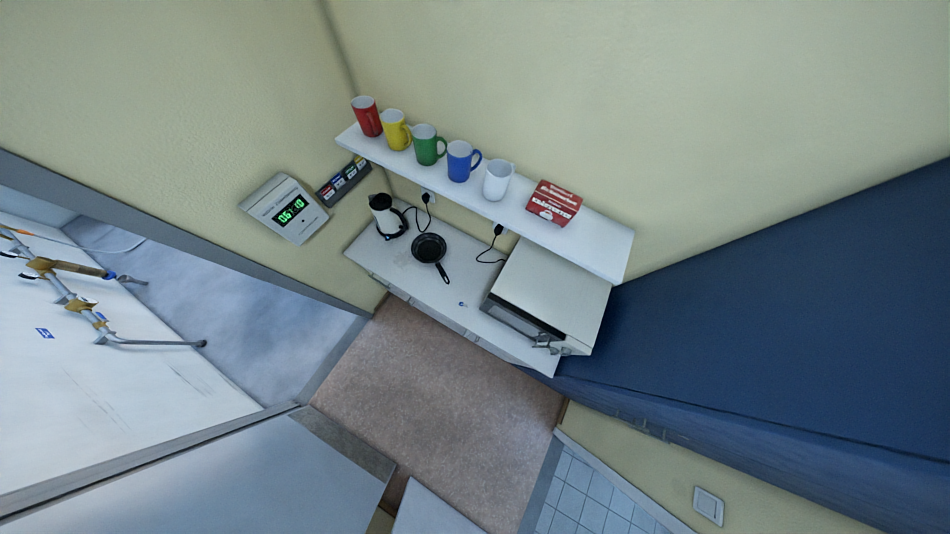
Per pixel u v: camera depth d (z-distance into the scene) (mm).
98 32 297
